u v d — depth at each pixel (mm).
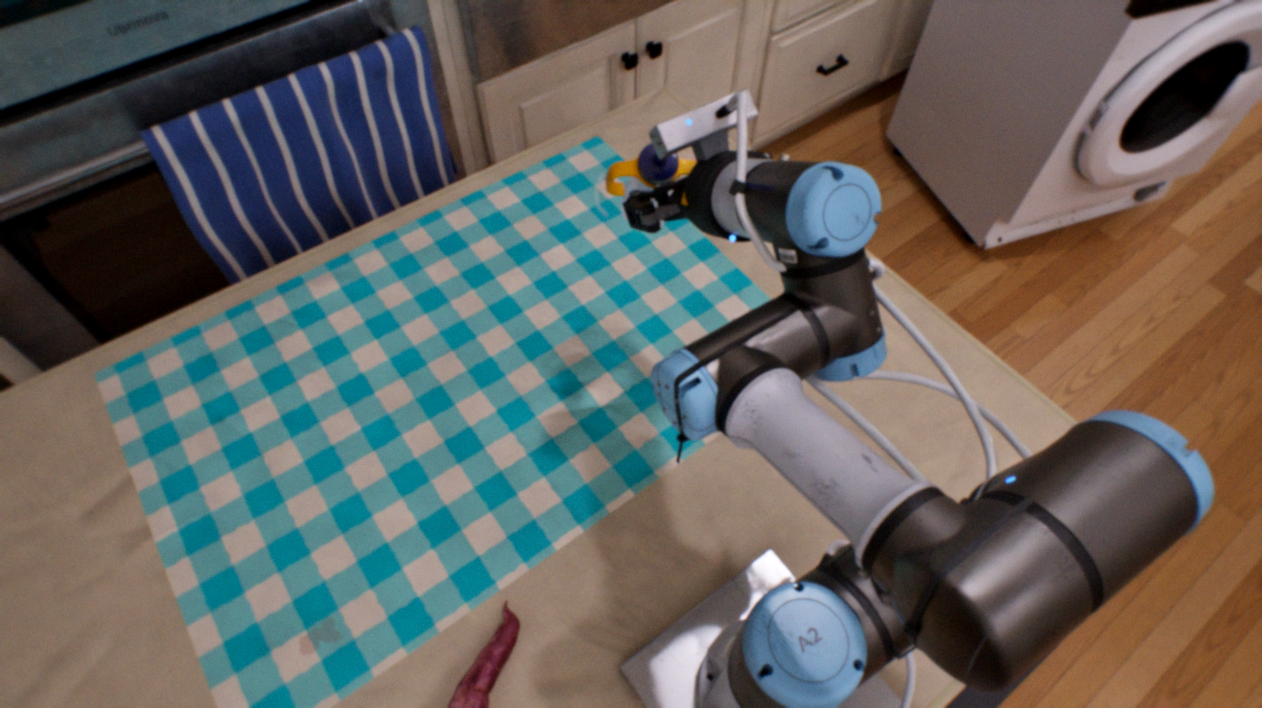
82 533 818
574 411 907
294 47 1056
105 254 1430
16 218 980
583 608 773
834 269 517
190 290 1379
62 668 738
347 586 784
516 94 1401
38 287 1060
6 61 862
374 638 754
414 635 756
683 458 871
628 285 1022
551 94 1458
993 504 386
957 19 1807
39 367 1143
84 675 734
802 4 1752
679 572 795
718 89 1774
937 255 2006
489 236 1074
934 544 375
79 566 797
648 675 723
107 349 959
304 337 970
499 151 1471
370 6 1084
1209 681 1393
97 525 823
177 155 982
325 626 761
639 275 1032
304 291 1015
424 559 801
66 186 930
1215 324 1874
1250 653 1422
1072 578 355
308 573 792
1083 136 1660
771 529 823
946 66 1887
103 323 1179
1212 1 1416
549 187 1133
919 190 2150
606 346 963
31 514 830
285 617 766
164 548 808
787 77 1916
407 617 766
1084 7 1473
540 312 995
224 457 871
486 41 1258
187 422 897
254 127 1026
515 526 823
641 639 755
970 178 1915
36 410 907
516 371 941
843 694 527
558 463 867
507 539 814
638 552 807
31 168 952
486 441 883
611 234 1077
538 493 846
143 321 1338
